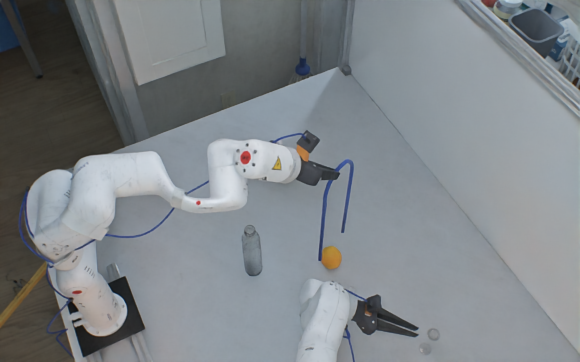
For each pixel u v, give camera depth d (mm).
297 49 2605
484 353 1577
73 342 1600
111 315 1545
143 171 1083
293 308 1658
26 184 2785
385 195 1890
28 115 3052
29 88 3172
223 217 1841
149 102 2410
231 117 2095
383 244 1782
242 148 1081
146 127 2492
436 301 1669
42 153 2899
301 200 1879
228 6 2239
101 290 1443
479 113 1585
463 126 1677
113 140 2948
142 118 2440
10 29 3117
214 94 2562
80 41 3159
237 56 2459
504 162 1564
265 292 1687
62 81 3203
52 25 3490
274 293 1686
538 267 1598
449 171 1840
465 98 1617
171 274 1722
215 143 1126
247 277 1716
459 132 1707
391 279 1711
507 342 1595
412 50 1773
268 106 2126
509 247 1692
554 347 1585
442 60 1650
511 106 1453
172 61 2117
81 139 2953
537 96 1355
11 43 3049
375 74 2050
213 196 1108
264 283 1705
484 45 1460
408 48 1789
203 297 1678
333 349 1177
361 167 1959
